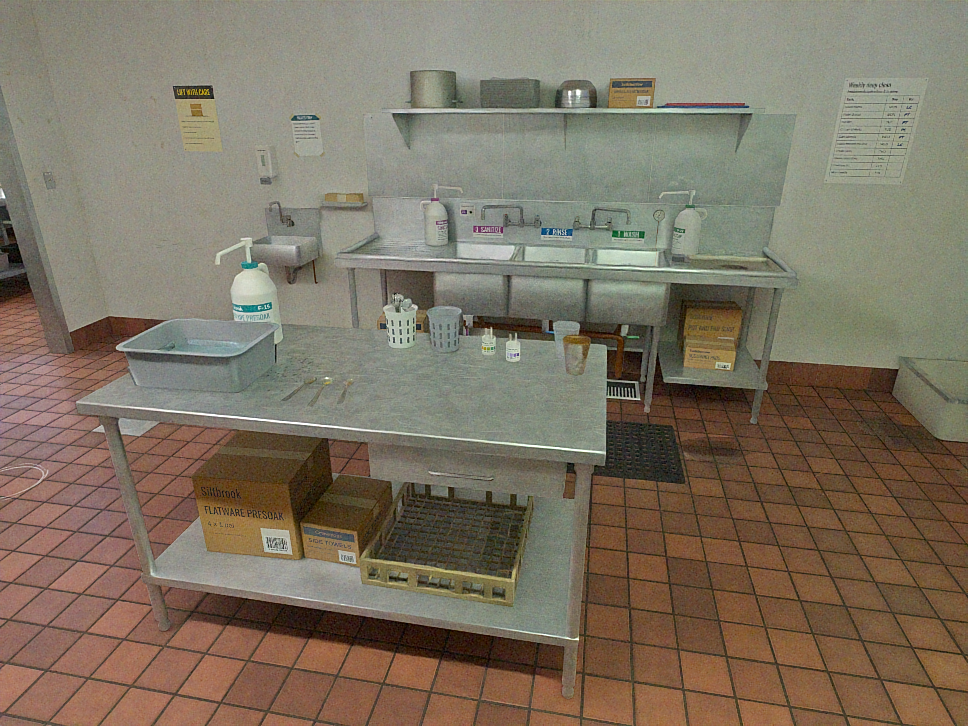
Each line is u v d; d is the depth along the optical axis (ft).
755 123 11.406
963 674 6.349
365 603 6.176
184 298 15.216
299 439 7.240
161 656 6.557
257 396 5.784
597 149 12.094
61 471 9.918
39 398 12.433
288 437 7.284
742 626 6.939
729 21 10.889
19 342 15.433
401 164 12.934
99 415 5.688
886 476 9.787
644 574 7.720
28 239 13.671
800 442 10.789
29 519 8.755
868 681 6.271
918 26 10.408
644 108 10.670
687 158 11.850
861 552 8.104
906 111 10.890
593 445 4.939
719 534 8.446
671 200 12.194
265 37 12.489
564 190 12.509
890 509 8.976
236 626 6.938
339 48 12.300
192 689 6.185
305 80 12.662
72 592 7.436
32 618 7.047
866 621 7.008
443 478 5.334
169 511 8.929
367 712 5.947
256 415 5.424
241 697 6.100
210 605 7.232
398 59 12.169
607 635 6.820
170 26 12.764
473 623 5.936
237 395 5.805
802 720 5.871
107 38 13.110
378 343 7.101
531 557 6.813
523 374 6.268
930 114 10.849
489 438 5.044
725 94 11.329
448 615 6.030
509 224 12.678
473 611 6.078
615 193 12.344
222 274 14.757
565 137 11.847
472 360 6.619
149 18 12.783
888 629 6.900
